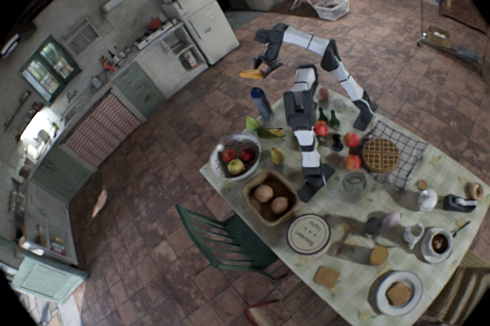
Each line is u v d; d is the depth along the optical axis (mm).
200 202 2191
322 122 1144
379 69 2295
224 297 1618
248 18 4127
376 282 731
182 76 3278
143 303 1778
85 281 2129
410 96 1969
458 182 775
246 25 3954
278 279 1574
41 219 2219
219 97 2953
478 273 706
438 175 839
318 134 1154
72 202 3048
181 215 1093
